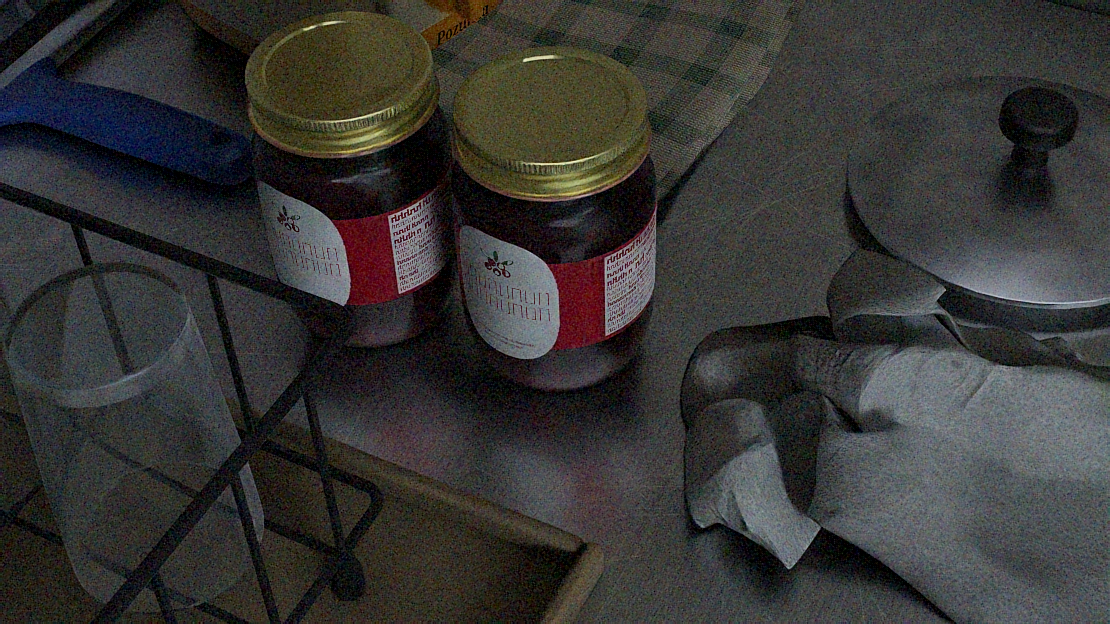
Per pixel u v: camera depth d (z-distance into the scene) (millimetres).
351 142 583
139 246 542
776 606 572
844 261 700
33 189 752
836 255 703
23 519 577
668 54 803
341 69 599
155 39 838
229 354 564
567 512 605
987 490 604
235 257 714
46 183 755
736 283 692
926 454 609
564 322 605
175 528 452
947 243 683
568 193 564
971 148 718
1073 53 806
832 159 751
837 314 613
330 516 544
